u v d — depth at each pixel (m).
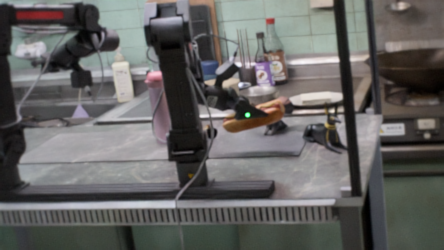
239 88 2.739
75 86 1.900
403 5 2.699
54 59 1.916
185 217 1.610
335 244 2.498
